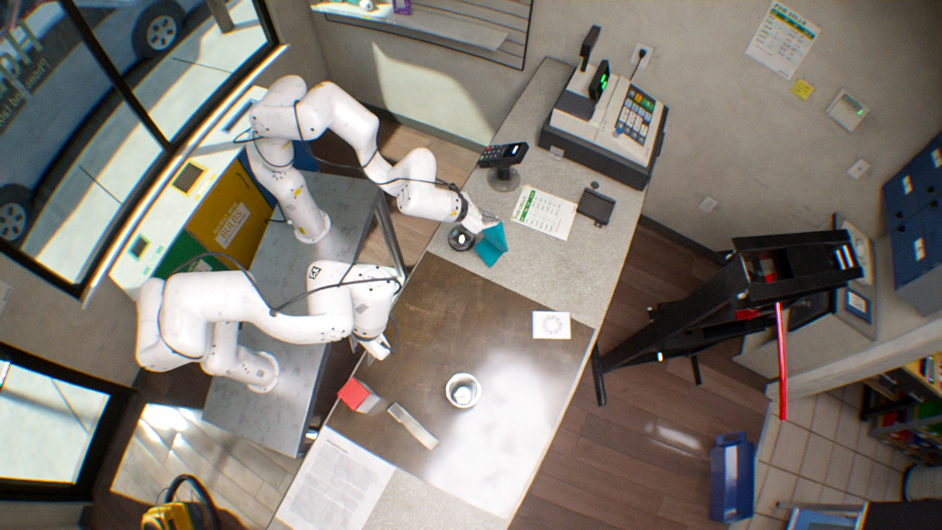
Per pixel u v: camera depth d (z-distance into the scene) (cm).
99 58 105.4
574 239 133.5
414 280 127.4
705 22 117.1
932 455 150.8
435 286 126.6
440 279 127.6
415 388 114.2
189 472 178.0
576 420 196.2
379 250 233.4
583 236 134.0
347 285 67.9
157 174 166.7
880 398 178.8
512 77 192.7
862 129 104.5
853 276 88.3
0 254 87.1
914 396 122.0
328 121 80.0
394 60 218.1
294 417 109.1
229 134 179.6
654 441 190.0
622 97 138.8
